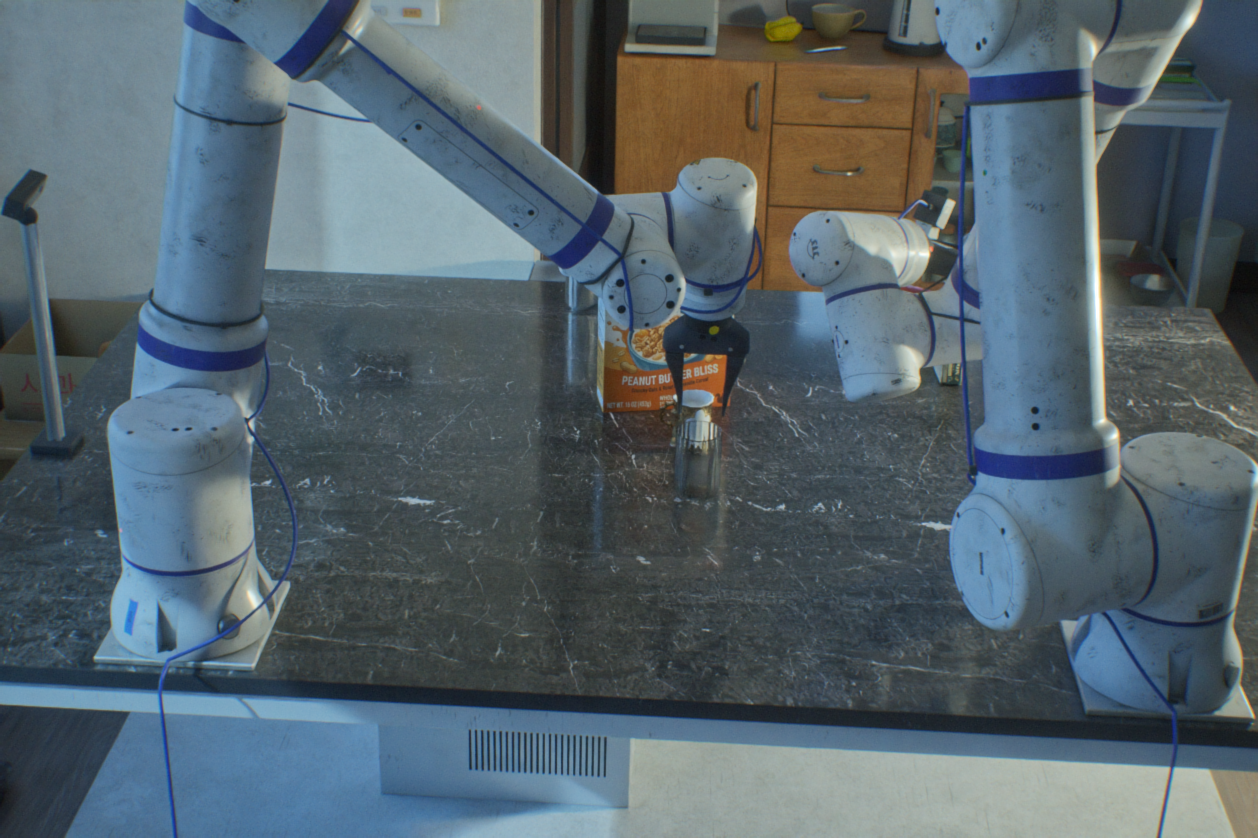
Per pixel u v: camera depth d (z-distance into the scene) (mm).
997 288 1927
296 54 1899
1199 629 2041
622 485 2563
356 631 2205
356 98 1948
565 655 2167
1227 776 3412
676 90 5081
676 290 2080
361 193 3799
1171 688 2072
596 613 2254
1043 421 1925
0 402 3939
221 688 2121
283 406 2774
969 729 2081
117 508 2099
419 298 3182
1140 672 2041
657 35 5042
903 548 2417
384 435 2691
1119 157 5519
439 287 3231
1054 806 2953
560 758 2891
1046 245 1891
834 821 2906
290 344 2988
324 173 3786
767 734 2113
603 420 2753
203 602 2111
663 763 3035
